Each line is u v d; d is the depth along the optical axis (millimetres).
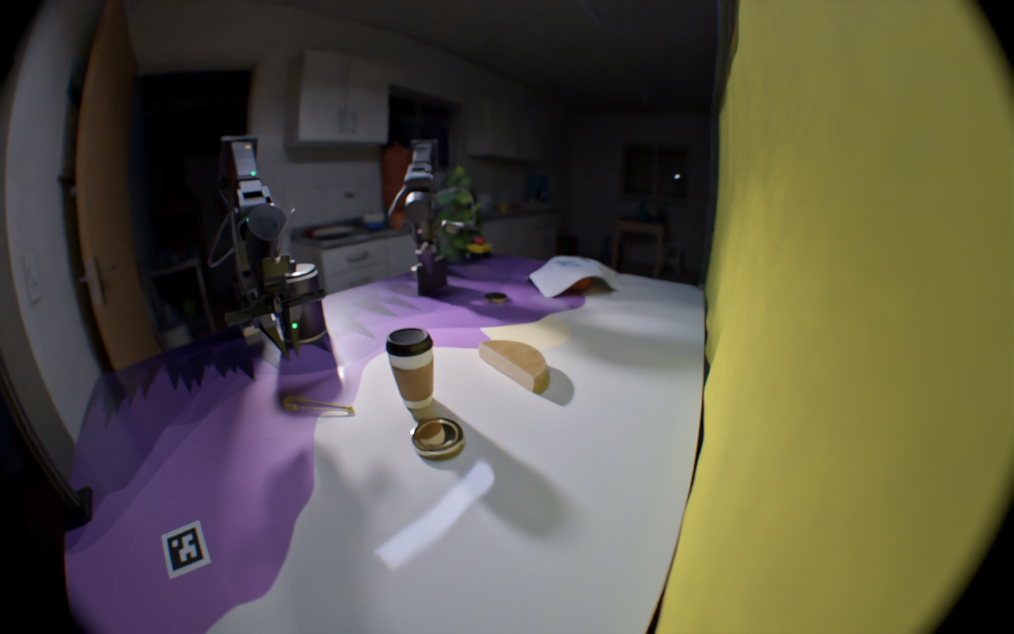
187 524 140
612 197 5083
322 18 1448
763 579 59
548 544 219
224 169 454
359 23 1702
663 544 202
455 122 2952
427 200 759
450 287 943
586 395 444
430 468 307
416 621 139
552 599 165
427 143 926
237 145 434
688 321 695
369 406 403
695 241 4470
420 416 394
